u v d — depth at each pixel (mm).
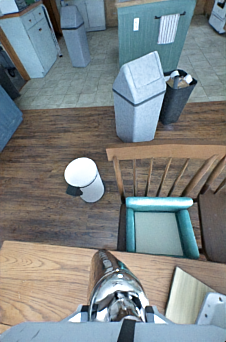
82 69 2991
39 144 1840
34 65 2788
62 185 1457
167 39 1994
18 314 386
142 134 1448
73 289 400
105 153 1632
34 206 1361
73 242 1148
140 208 649
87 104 2236
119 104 1289
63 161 1635
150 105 1179
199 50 2845
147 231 643
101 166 1537
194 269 396
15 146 1869
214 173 665
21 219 1303
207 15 3837
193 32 3399
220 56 2607
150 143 485
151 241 619
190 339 107
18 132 2029
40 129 2013
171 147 487
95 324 123
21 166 1662
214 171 660
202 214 748
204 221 729
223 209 752
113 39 3810
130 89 1029
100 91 2415
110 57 3181
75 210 1295
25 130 2037
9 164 1701
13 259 458
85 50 2882
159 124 1805
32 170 1611
